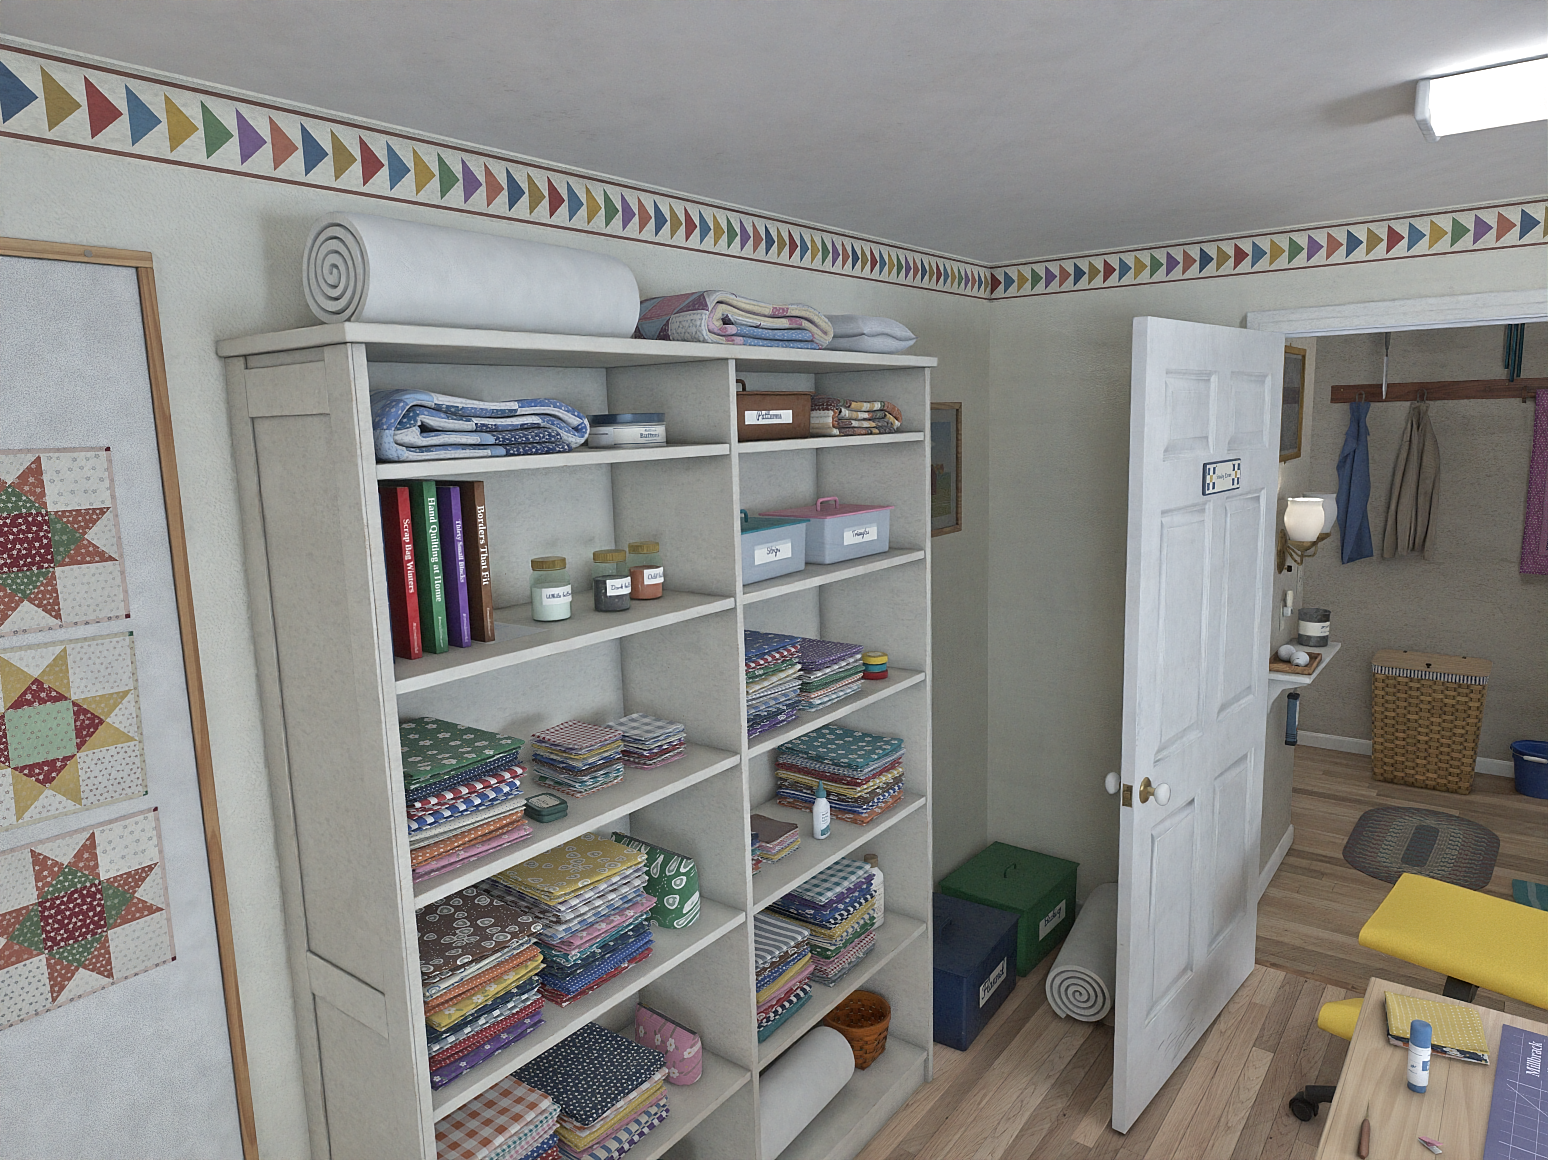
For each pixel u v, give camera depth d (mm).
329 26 1290
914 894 2741
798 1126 2408
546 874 1813
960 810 3658
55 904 1374
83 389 1358
